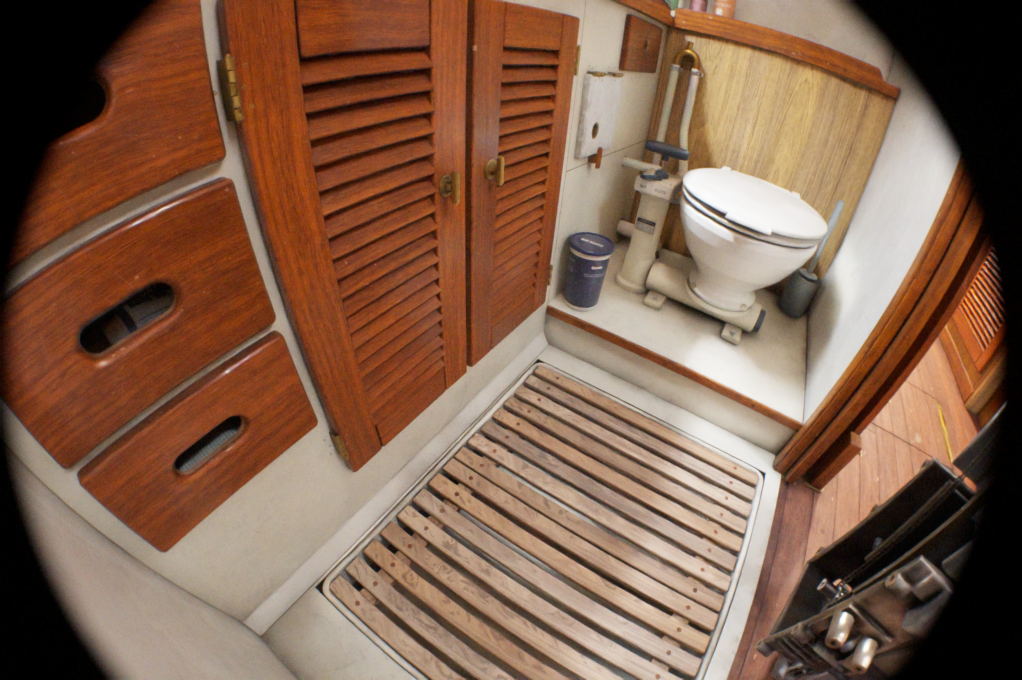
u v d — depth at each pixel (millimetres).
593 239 915
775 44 736
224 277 297
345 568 630
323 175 342
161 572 345
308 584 589
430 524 697
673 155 833
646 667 524
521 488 762
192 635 295
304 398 437
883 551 383
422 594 604
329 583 601
